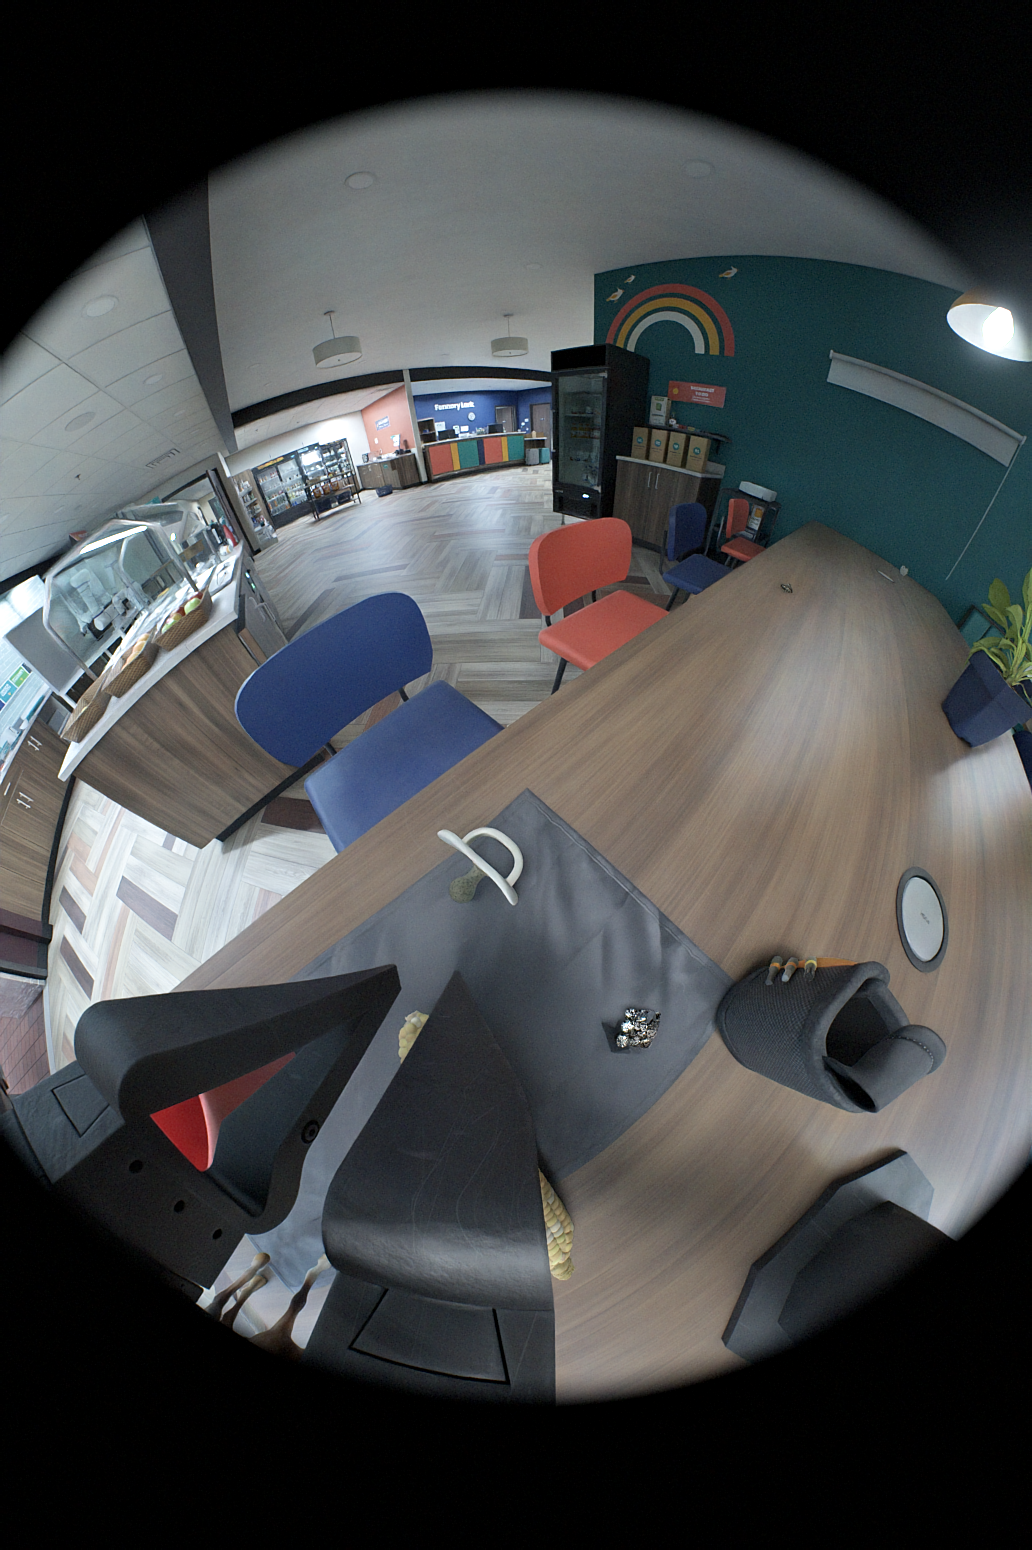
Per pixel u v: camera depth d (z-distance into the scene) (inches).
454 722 24.88
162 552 114.23
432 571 100.40
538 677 64.43
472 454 245.79
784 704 11.05
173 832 33.30
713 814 8.58
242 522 157.39
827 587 19.43
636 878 7.73
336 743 57.09
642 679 11.99
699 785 9.18
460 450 235.28
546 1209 2.23
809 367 30.48
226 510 129.10
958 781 7.64
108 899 32.75
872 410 26.38
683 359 54.26
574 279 44.02
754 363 40.89
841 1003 2.64
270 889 40.04
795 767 9.27
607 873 7.84
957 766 8.13
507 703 60.57
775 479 66.01
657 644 13.32
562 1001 6.06
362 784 21.90
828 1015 2.62
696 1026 5.30
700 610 15.20
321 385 121.42
